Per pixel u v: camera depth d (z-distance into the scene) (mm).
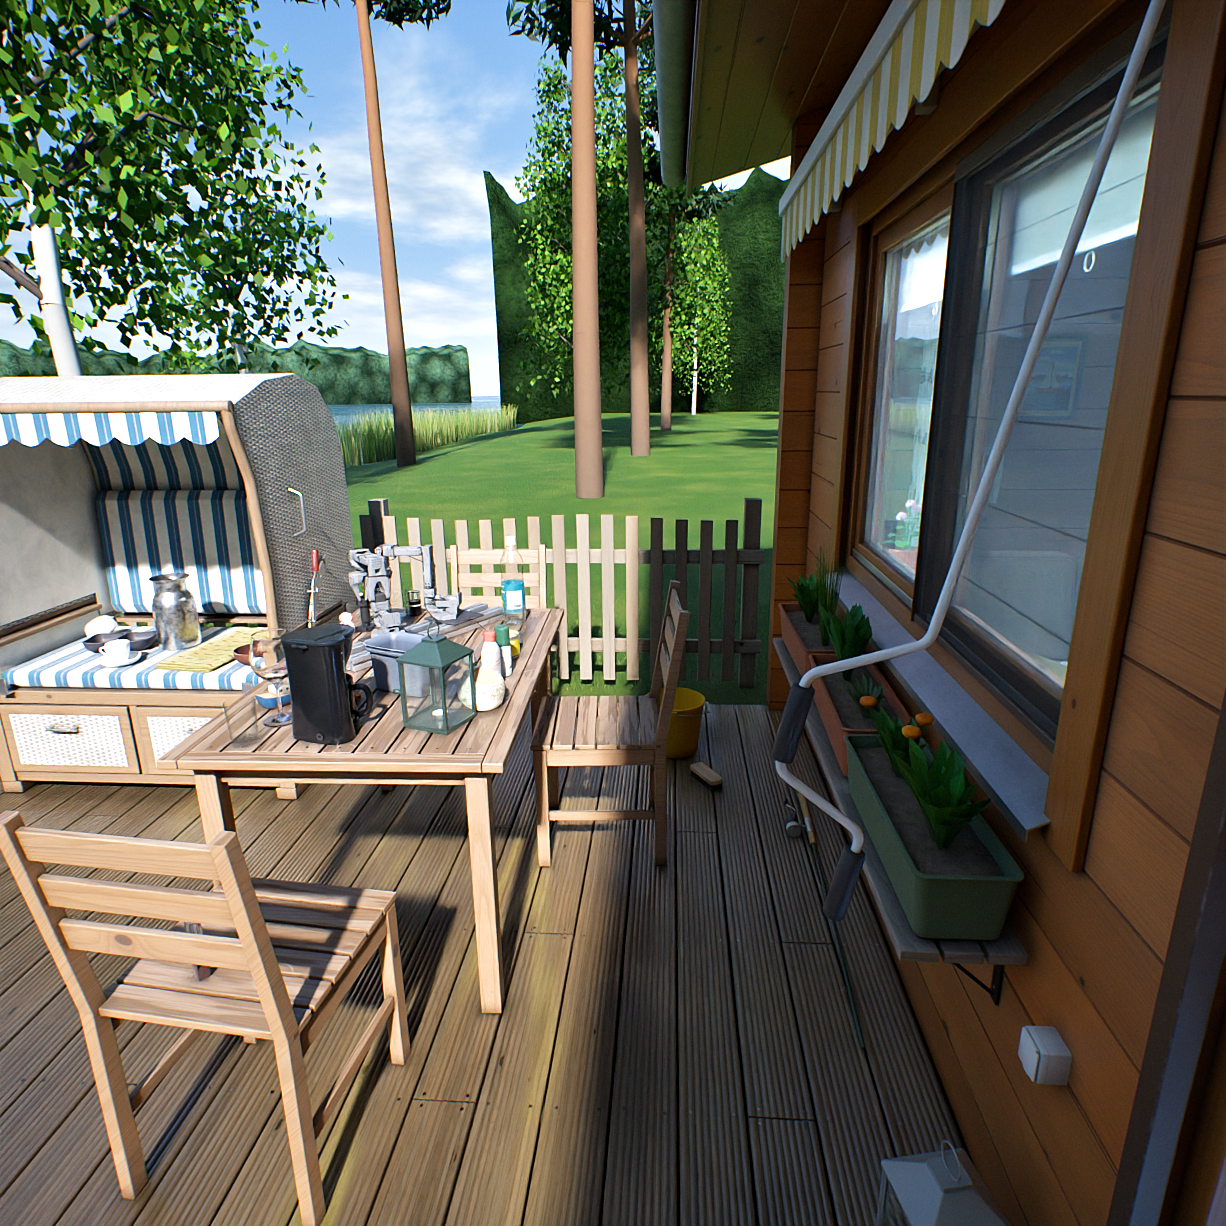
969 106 1628
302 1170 1447
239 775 1873
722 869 2604
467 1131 1692
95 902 1309
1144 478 1025
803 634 2707
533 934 2300
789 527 3619
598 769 3295
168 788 3178
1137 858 1055
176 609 3236
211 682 2996
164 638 3258
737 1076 1817
